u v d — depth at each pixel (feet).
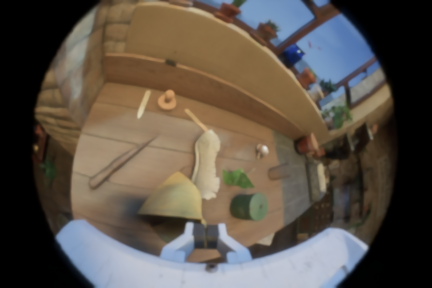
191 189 0.771
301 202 2.147
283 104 1.668
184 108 1.397
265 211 1.068
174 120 1.276
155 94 1.252
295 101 1.568
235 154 1.552
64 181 1.366
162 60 0.933
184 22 0.605
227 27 0.683
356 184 3.537
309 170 2.660
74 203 0.404
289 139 2.678
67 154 1.716
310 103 1.552
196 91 1.381
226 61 1.055
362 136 2.297
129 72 0.928
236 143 1.629
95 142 0.737
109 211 0.632
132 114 1.036
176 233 0.420
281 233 5.350
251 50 0.908
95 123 0.771
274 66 1.056
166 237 0.413
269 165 1.856
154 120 1.153
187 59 1.003
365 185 2.694
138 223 0.741
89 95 0.709
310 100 1.489
